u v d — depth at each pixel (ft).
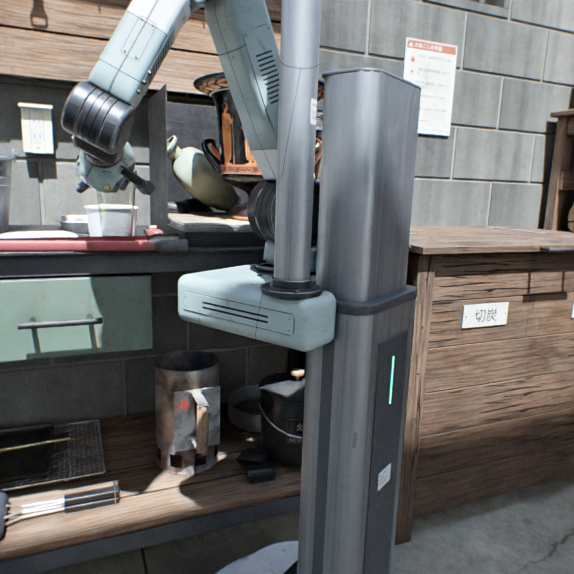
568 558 4.385
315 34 2.163
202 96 4.968
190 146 4.753
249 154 3.661
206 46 4.654
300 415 4.166
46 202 4.612
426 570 4.189
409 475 4.367
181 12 2.276
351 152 2.368
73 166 4.642
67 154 4.604
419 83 5.858
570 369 4.969
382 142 2.398
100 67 2.157
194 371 4.005
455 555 4.373
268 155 2.798
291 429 4.187
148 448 4.549
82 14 4.224
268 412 4.274
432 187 6.235
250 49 2.507
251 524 4.681
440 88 5.981
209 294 2.629
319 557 2.761
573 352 4.938
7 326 2.956
